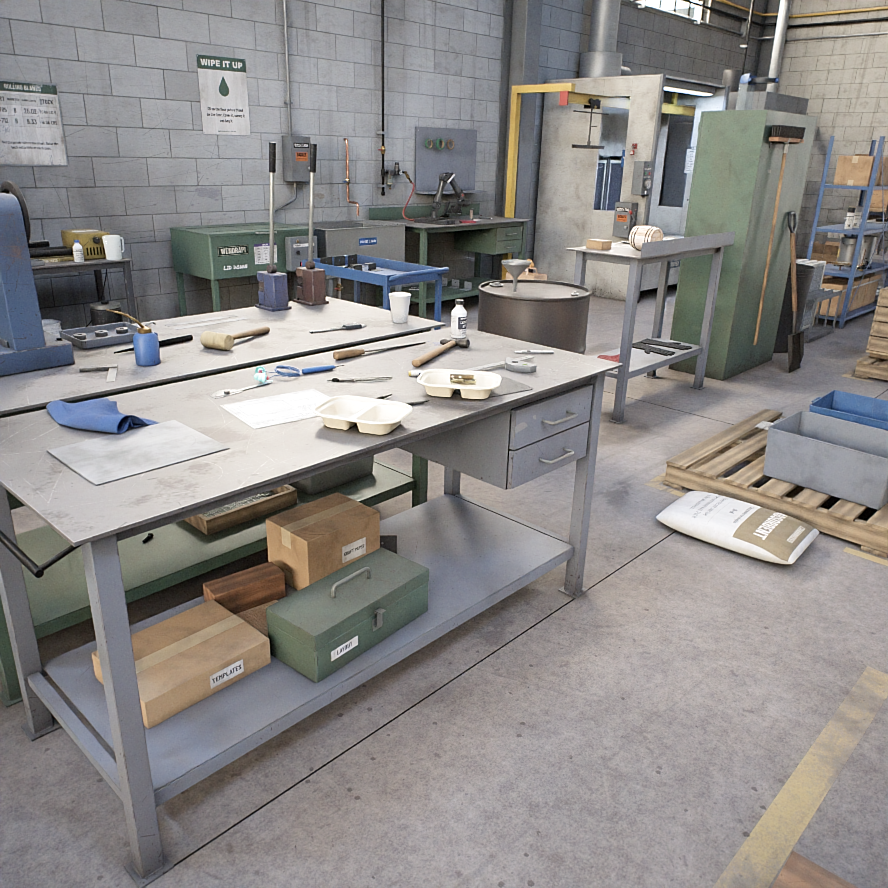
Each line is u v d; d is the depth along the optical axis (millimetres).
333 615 2054
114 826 1820
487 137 8229
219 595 2247
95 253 5068
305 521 2455
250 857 1750
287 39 6188
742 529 3136
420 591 2291
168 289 6072
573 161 8593
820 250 11306
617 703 2275
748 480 3549
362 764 2024
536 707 2249
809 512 3339
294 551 2395
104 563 1411
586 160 8478
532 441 2352
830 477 3386
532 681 2359
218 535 2771
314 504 2575
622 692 2322
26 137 5065
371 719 2184
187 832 1810
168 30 5541
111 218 5606
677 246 4513
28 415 1912
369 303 7645
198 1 5640
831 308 7503
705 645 2557
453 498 3117
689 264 5554
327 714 2199
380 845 1790
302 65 6397
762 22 11970
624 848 1799
